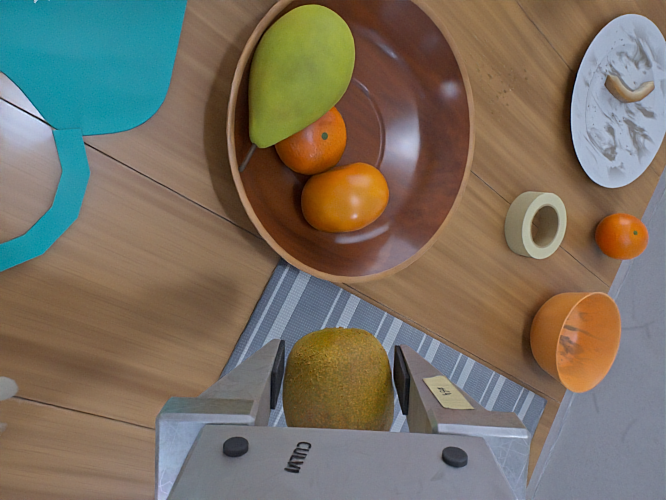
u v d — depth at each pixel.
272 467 0.119
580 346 0.665
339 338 0.212
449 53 0.431
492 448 0.144
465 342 0.582
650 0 0.654
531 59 0.565
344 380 0.199
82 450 0.383
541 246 0.589
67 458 0.379
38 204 0.344
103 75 0.348
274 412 0.460
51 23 0.330
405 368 0.199
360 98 0.449
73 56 0.338
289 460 0.122
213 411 0.145
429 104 0.461
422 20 0.414
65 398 0.371
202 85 0.386
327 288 0.469
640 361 1.773
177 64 0.375
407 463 0.123
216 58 0.388
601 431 1.768
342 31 0.335
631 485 1.646
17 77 0.325
